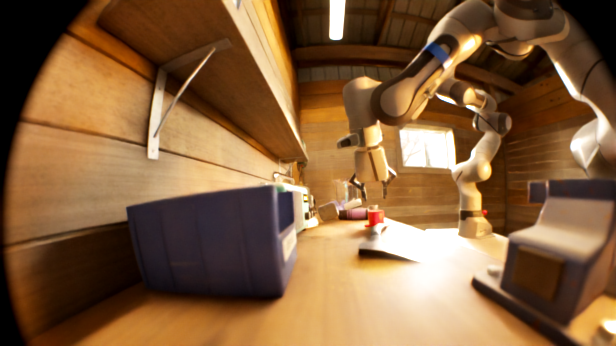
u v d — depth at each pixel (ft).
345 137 1.513
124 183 0.609
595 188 0.180
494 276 0.491
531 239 0.312
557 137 3.840
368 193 7.989
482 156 2.115
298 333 0.431
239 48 0.755
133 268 0.651
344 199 3.342
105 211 0.502
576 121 2.657
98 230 0.464
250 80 1.112
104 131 0.438
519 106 5.454
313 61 7.523
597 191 0.174
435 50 0.728
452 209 8.014
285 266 0.701
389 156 7.722
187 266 0.587
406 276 0.722
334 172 7.873
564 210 0.288
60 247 0.267
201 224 0.563
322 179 7.926
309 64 7.556
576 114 2.546
